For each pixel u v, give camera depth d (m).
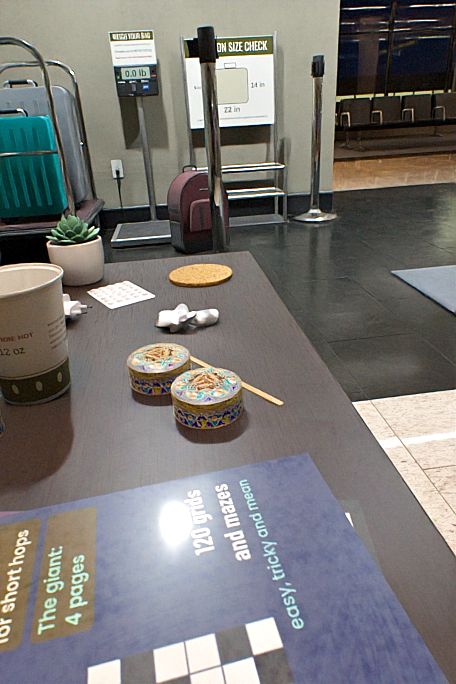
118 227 3.094
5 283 0.432
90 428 0.378
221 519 0.273
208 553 0.253
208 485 0.299
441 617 0.223
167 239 2.784
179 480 0.305
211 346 0.502
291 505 0.280
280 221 3.171
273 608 0.222
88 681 0.198
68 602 0.231
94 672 0.201
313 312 1.726
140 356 0.432
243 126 3.171
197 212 2.468
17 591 0.238
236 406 0.376
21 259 2.678
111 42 2.802
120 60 2.847
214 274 0.714
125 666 0.202
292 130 3.222
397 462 0.972
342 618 0.216
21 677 0.201
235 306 0.605
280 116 3.174
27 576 0.246
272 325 0.543
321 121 3.005
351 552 0.248
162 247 2.748
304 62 3.054
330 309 1.743
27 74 2.882
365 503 0.290
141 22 2.845
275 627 0.214
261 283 0.682
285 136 3.233
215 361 0.471
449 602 0.229
